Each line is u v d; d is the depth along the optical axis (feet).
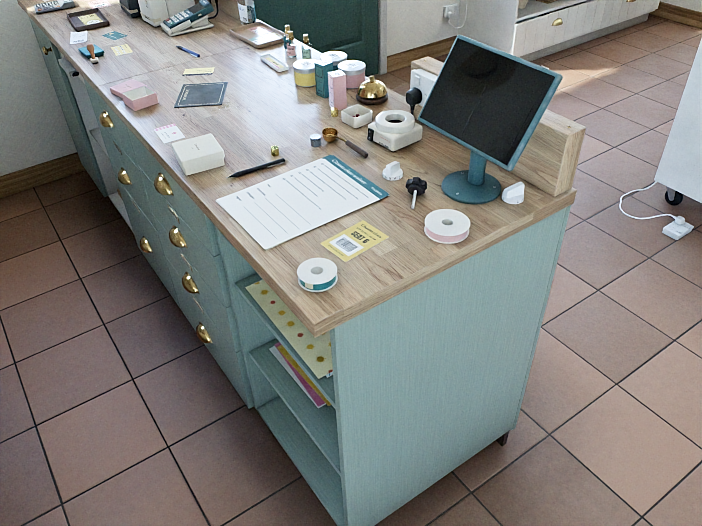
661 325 7.147
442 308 3.875
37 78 9.279
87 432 6.283
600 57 13.473
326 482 5.367
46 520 5.546
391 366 3.888
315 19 11.562
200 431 6.246
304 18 11.415
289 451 5.624
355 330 3.450
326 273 3.405
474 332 4.303
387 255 3.606
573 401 6.360
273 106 5.234
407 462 4.812
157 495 5.707
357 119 4.806
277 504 5.596
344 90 5.041
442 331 4.031
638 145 10.415
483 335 4.409
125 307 7.735
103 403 6.567
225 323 5.389
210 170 4.442
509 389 5.238
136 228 7.653
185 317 7.554
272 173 4.377
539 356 6.853
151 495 5.709
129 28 6.998
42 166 9.989
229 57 6.162
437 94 3.966
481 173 4.031
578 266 8.024
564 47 13.860
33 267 8.437
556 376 6.624
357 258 3.595
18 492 5.775
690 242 8.323
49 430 6.317
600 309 7.391
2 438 6.259
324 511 5.527
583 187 9.469
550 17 12.789
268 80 5.671
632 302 7.463
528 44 12.837
